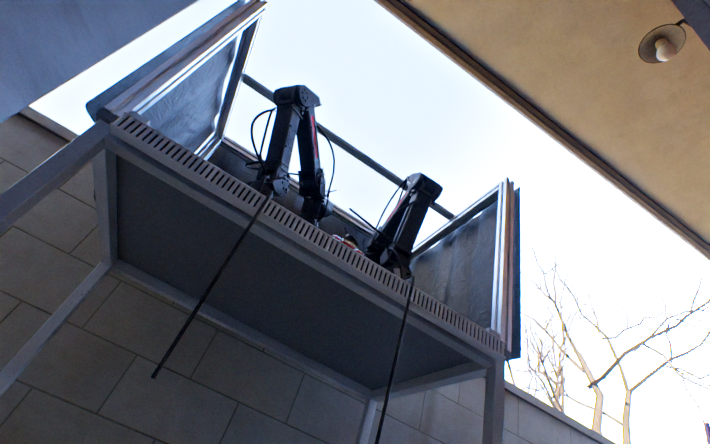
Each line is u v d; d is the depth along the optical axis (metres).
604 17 1.645
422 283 1.730
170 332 1.356
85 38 0.144
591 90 1.874
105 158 0.795
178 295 1.282
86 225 1.390
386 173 1.596
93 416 1.146
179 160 0.755
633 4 1.584
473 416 1.810
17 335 1.150
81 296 1.146
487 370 0.977
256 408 1.373
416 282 1.766
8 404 1.070
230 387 1.364
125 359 1.253
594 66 1.793
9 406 1.069
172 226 0.988
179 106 1.156
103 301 1.301
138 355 1.276
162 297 1.398
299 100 1.001
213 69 1.271
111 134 0.752
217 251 1.016
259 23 1.260
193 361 1.347
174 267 1.170
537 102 1.993
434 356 1.097
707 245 2.301
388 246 1.056
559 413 2.077
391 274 0.883
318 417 1.463
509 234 1.262
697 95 1.757
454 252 1.603
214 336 1.421
